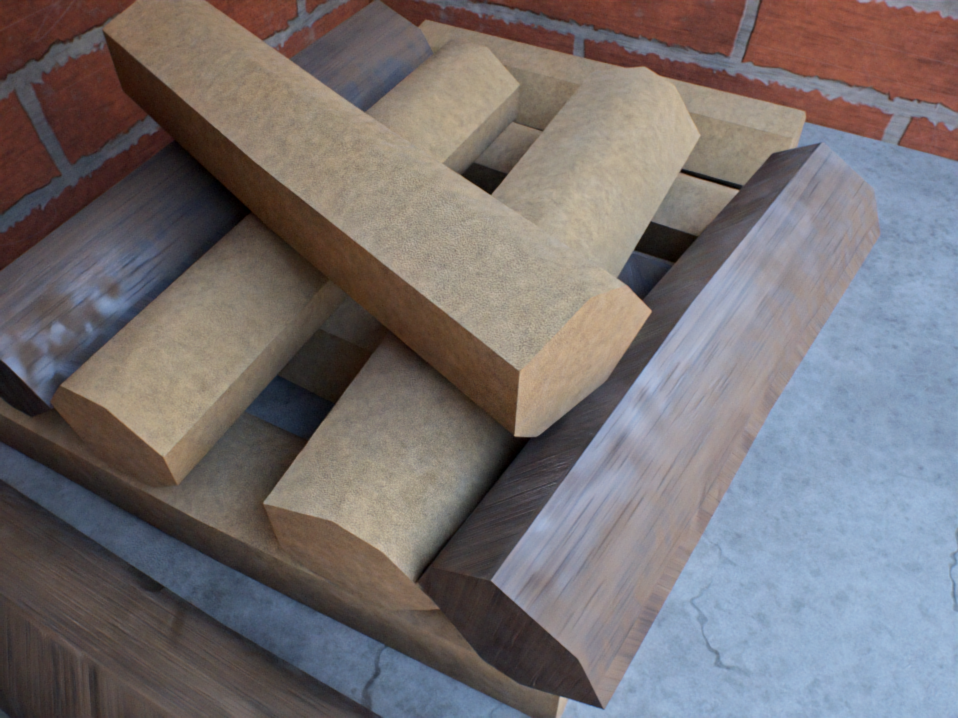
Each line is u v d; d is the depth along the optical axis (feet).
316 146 1.046
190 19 1.253
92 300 1.188
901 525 1.283
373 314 1.029
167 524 1.228
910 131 1.977
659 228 1.580
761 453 1.385
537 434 0.954
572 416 0.977
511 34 2.366
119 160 1.932
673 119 1.468
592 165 1.310
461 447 0.995
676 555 0.929
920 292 1.645
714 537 1.278
